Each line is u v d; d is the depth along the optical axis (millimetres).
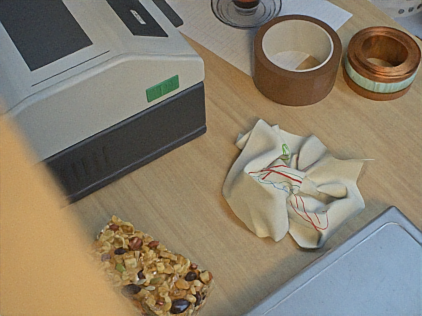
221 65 716
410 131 652
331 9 768
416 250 506
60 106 494
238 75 706
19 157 80
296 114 669
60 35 515
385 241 512
